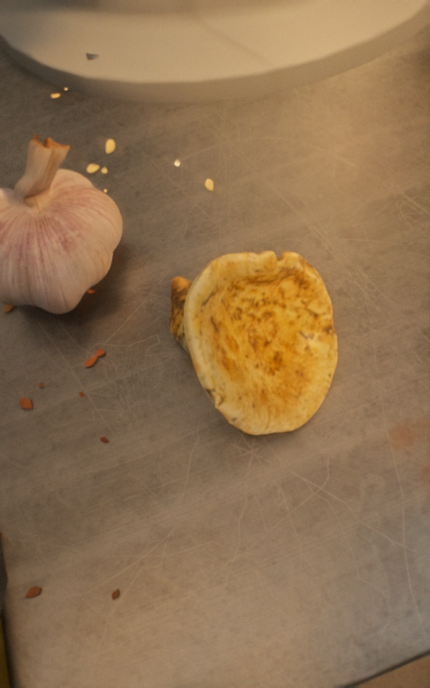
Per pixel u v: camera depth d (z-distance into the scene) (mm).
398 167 290
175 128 316
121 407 263
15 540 247
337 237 280
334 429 247
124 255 291
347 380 254
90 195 264
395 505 233
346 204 285
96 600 234
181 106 321
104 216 266
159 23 306
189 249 287
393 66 315
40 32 330
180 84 311
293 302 248
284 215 287
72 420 263
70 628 231
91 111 329
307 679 213
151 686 219
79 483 253
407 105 304
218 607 227
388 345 257
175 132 315
